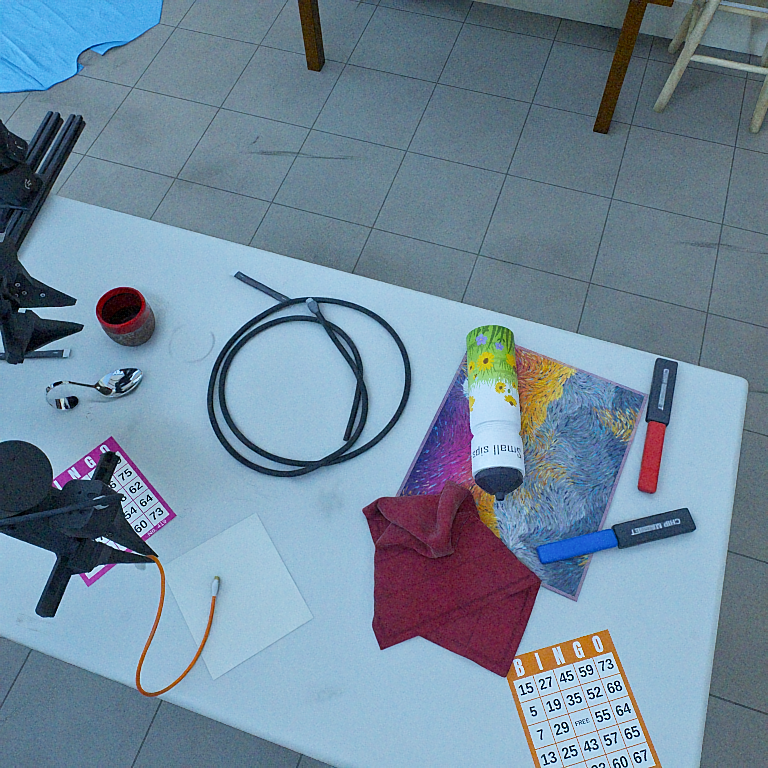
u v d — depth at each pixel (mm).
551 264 1959
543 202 2060
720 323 1861
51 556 865
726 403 939
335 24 2440
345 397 955
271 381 969
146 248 1078
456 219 2038
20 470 625
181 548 866
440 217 2043
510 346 922
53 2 2522
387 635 811
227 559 858
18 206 1087
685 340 1839
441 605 820
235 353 984
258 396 959
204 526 878
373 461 913
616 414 932
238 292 1037
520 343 988
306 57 2296
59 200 1126
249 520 879
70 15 2486
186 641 817
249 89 2302
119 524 743
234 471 910
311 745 765
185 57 2380
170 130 2226
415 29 2419
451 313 1013
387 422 937
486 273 1950
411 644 810
